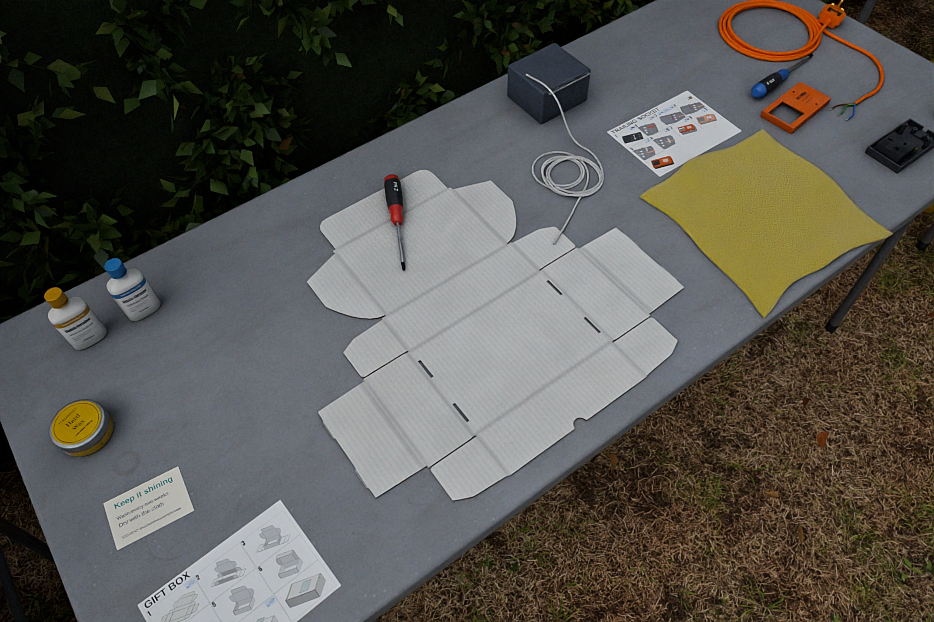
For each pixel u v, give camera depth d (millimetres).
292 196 1308
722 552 1647
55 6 1163
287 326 1145
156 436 1041
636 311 1141
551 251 1216
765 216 1247
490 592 1616
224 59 1403
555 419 1037
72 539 958
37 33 1173
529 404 1052
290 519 966
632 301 1153
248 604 905
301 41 1337
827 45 1520
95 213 1354
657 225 1247
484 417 1042
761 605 1588
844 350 1953
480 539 965
